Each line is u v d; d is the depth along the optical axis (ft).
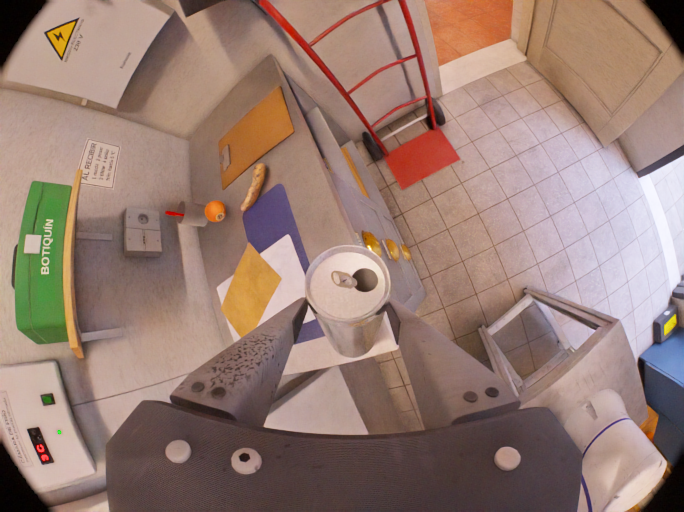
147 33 0.903
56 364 0.574
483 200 3.611
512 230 3.374
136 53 1.009
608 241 2.412
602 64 1.186
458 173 3.808
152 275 1.753
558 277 2.944
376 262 0.505
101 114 1.407
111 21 0.526
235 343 0.274
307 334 1.638
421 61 2.199
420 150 4.102
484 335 3.113
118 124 1.657
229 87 2.312
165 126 2.300
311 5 1.597
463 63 3.600
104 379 0.947
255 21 1.572
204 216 2.210
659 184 1.533
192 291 2.113
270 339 0.296
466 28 3.438
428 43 2.512
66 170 1.017
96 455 0.527
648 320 1.729
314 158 1.657
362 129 4.331
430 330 0.328
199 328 2.001
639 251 1.983
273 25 1.713
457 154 3.788
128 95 1.520
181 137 2.644
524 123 3.152
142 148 1.983
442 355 0.251
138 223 1.662
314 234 1.634
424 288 4.071
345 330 0.454
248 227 1.944
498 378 0.187
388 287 0.452
